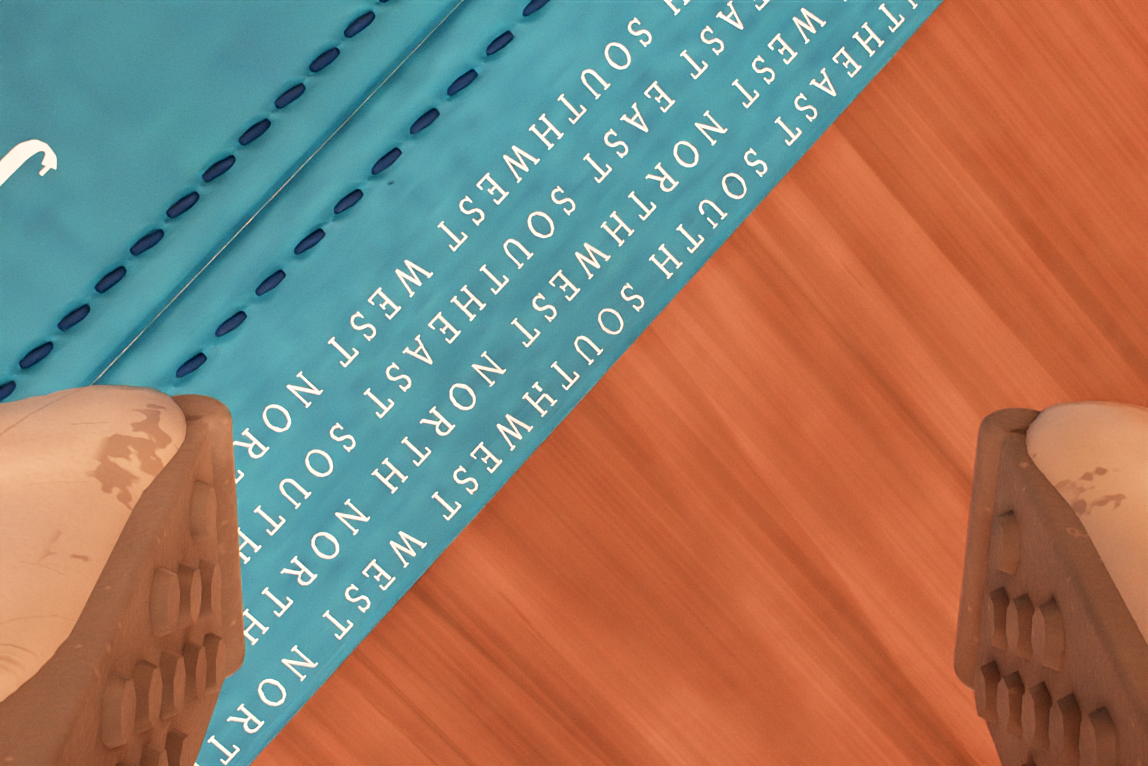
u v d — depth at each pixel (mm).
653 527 230
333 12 197
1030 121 242
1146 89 247
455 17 200
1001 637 96
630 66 207
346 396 200
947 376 241
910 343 239
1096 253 246
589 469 228
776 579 236
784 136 212
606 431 228
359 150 197
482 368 204
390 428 201
